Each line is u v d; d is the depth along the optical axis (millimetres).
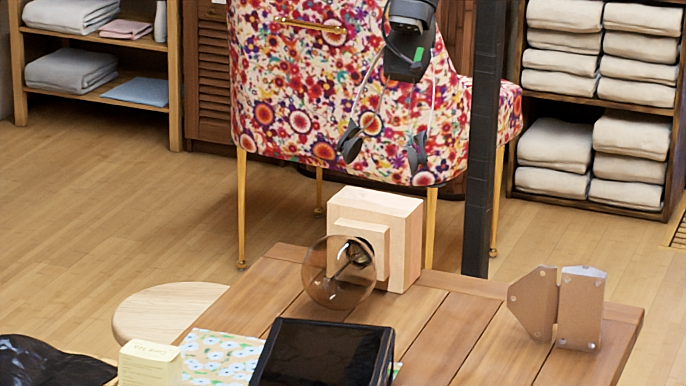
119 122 4756
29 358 2435
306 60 3425
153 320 2620
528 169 4237
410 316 1983
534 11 4039
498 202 3859
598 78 4126
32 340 2472
